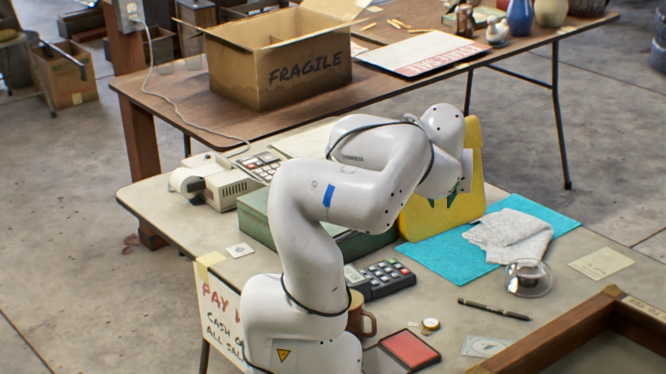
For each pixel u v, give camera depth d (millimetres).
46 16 6519
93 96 5087
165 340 3141
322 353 1405
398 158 1273
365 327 1909
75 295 3404
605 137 4410
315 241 1280
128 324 3231
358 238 2112
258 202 2209
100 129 4734
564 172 3934
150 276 3496
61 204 4034
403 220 2158
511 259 2087
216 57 3010
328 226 2095
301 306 1322
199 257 2175
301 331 1350
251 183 2372
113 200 4047
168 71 3287
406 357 1794
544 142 4388
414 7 3840
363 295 1967
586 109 4710
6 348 3137
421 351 1809
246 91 2940
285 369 1416
